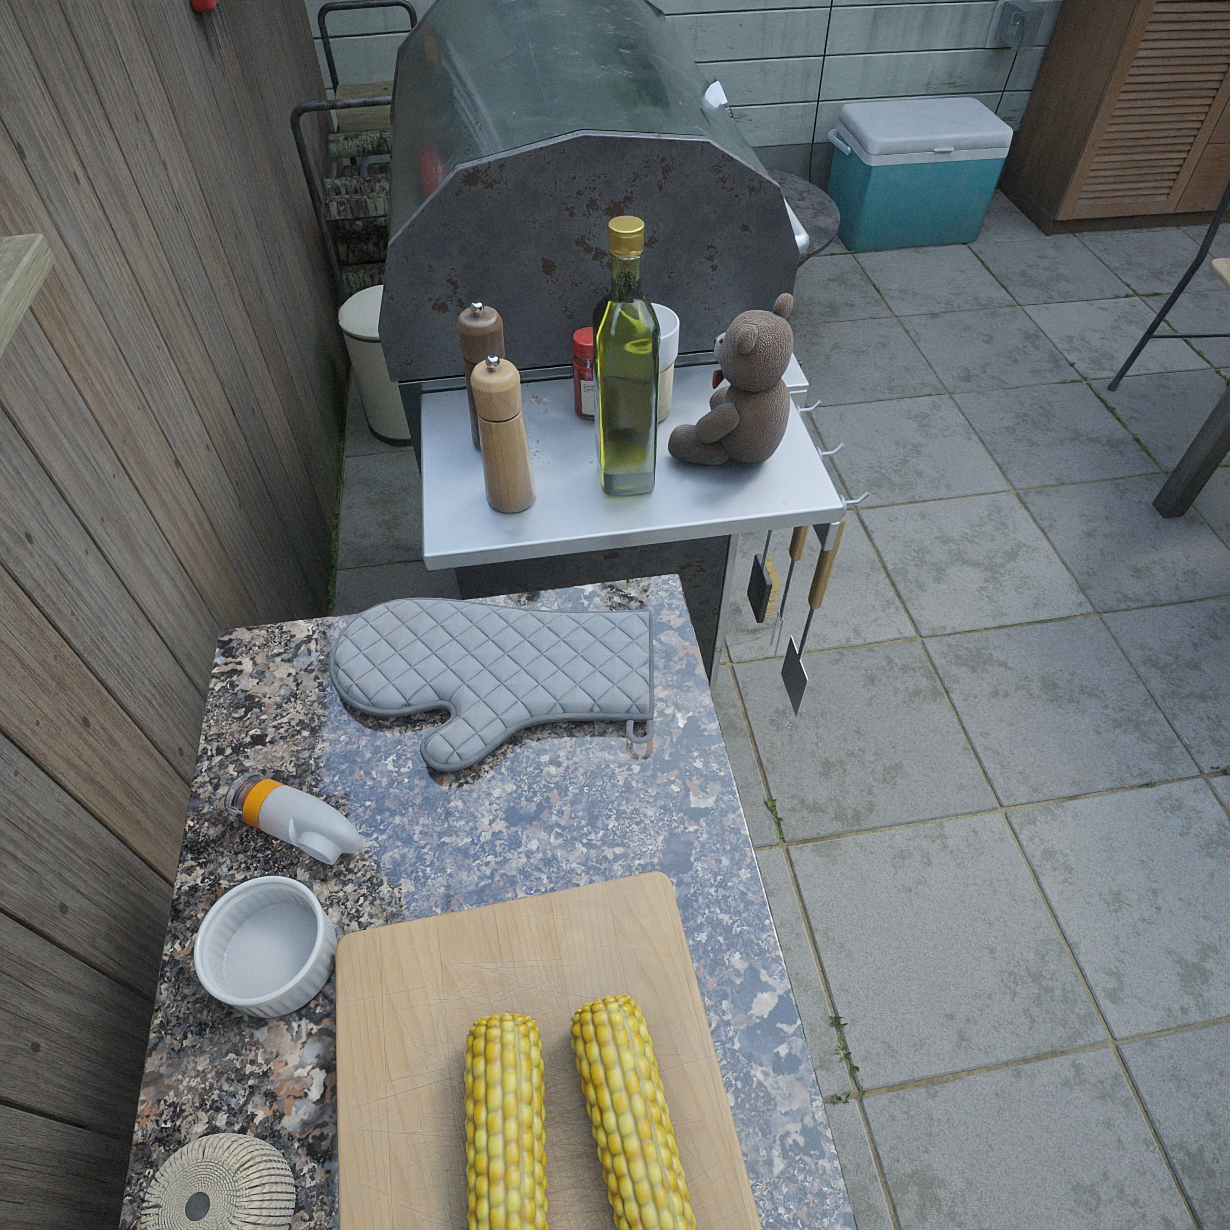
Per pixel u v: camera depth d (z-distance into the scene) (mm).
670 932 597
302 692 760
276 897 619
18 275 483
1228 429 1932
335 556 2102
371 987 575
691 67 1130
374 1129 520
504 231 907
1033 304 2838
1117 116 2806
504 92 957
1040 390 2519
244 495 1474
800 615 1969
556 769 707
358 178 2223
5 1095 670
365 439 2403
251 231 1710
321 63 2709
